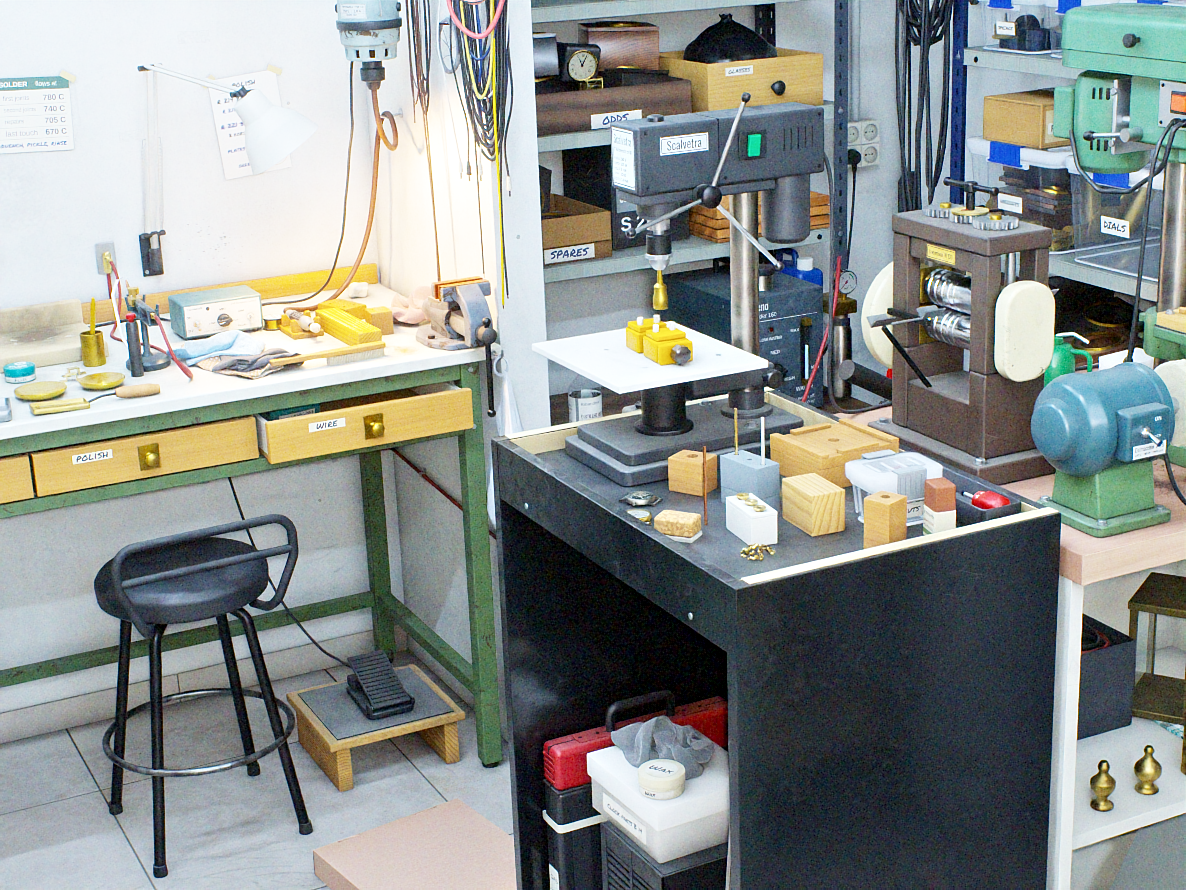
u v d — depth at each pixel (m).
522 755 2.707
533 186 3.611
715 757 2.622
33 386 3.414
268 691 3.591
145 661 4.210
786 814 2.134
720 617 2.061
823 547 2.203
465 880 3.375
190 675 4.259
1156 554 2.255
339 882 3.429
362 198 4.159
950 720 2.211
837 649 2.105
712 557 2.186
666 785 2.502
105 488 3.375
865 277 4.832
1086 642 2.675
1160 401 2.249
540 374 3.723
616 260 4.092
